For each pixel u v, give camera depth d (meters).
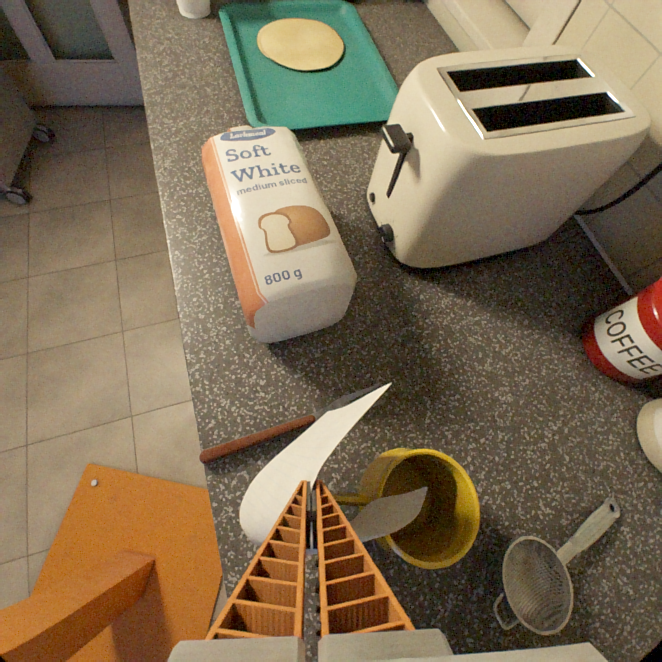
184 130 0.535
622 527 0.368
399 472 0.363
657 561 0.357
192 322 0.412
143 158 1.667
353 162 0.542
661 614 0.336
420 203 0.368
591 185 0.383
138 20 0.635
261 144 0.371
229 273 0.443
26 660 0.516
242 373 0.394
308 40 0.647
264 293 0.302
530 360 0.436
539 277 0.489
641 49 0.407
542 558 0.341
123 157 1.658
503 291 0.474
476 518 0.268
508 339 0.445
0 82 1.364
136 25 0.628
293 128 0.534
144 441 1.178
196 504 1.108
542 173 0.333
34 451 1.132
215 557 1.057
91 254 1.437
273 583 0.099
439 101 0.324
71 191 1.552
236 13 0.658
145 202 1.566
